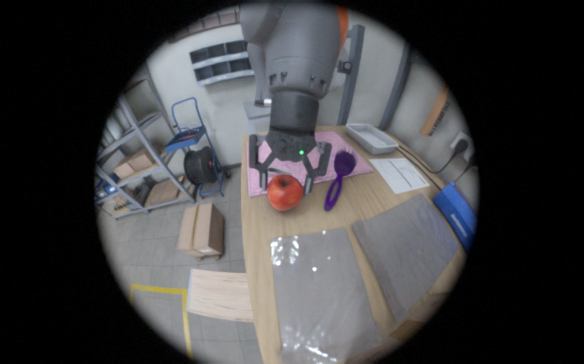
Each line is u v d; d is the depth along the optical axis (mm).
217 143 1382
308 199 276
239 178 1594
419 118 347
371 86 526
